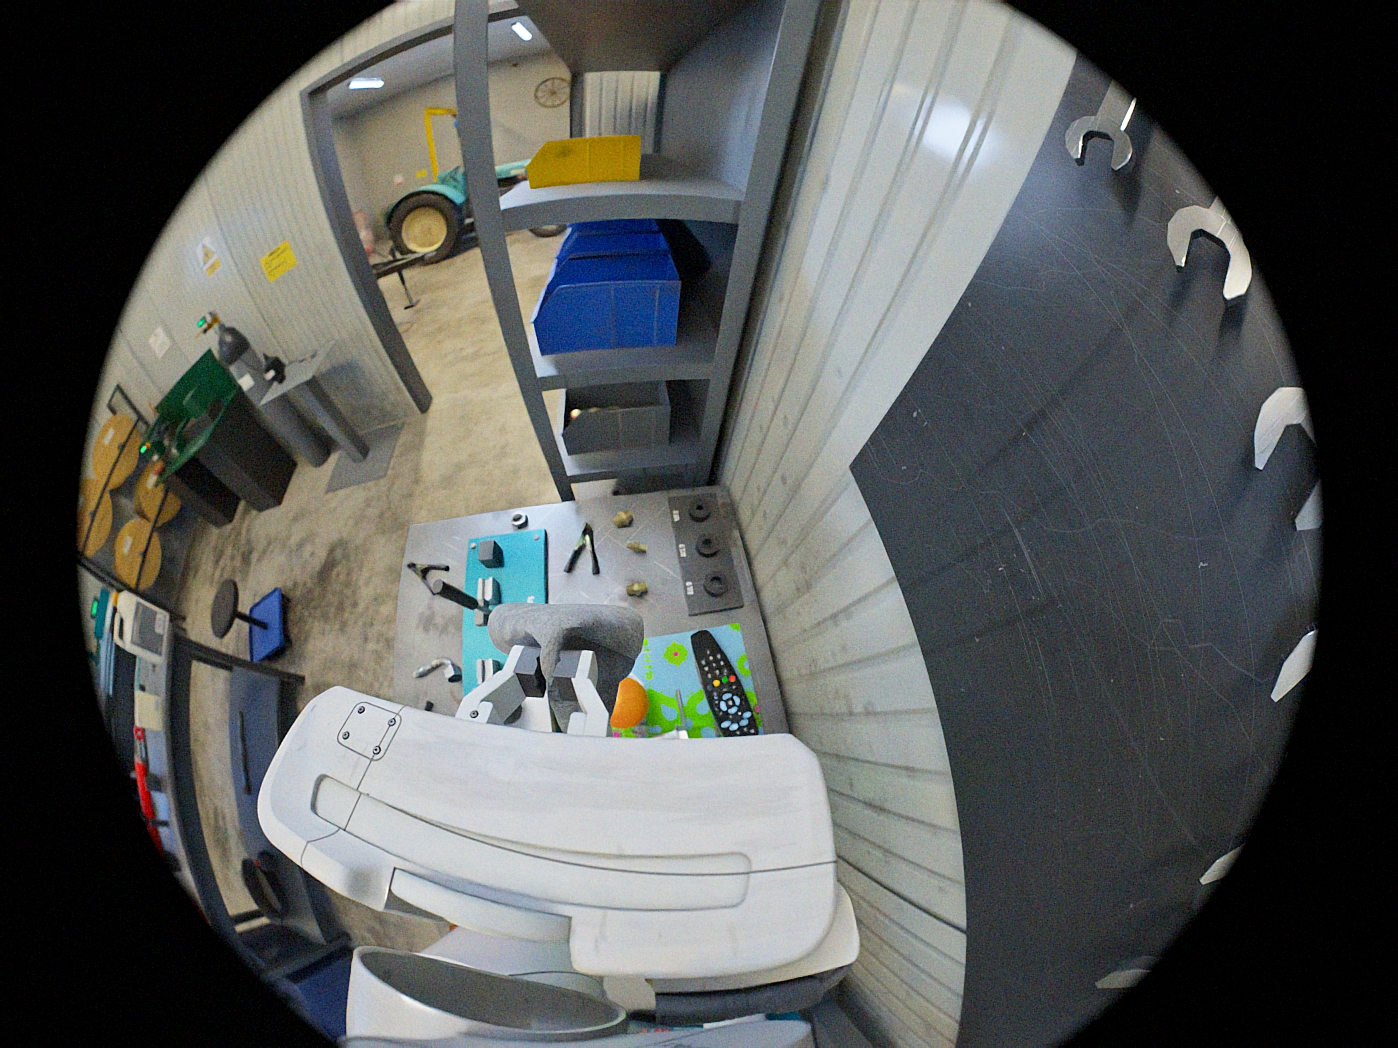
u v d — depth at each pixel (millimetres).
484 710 105
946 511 208
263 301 605
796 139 237
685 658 554
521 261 3087
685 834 73
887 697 304
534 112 3475
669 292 453
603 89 572
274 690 783
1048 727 123
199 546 1011
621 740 99
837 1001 247
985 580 179
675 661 550
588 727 108
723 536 651
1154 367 53
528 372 467
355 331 1137
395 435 1724
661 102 618
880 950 232
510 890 53
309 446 1398
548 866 62
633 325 496
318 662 1068
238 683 700
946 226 143
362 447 1574
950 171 112
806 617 476
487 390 1970
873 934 258
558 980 164
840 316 294
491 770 80
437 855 54
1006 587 163
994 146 71
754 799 83
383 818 56
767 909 55
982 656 181
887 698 304
